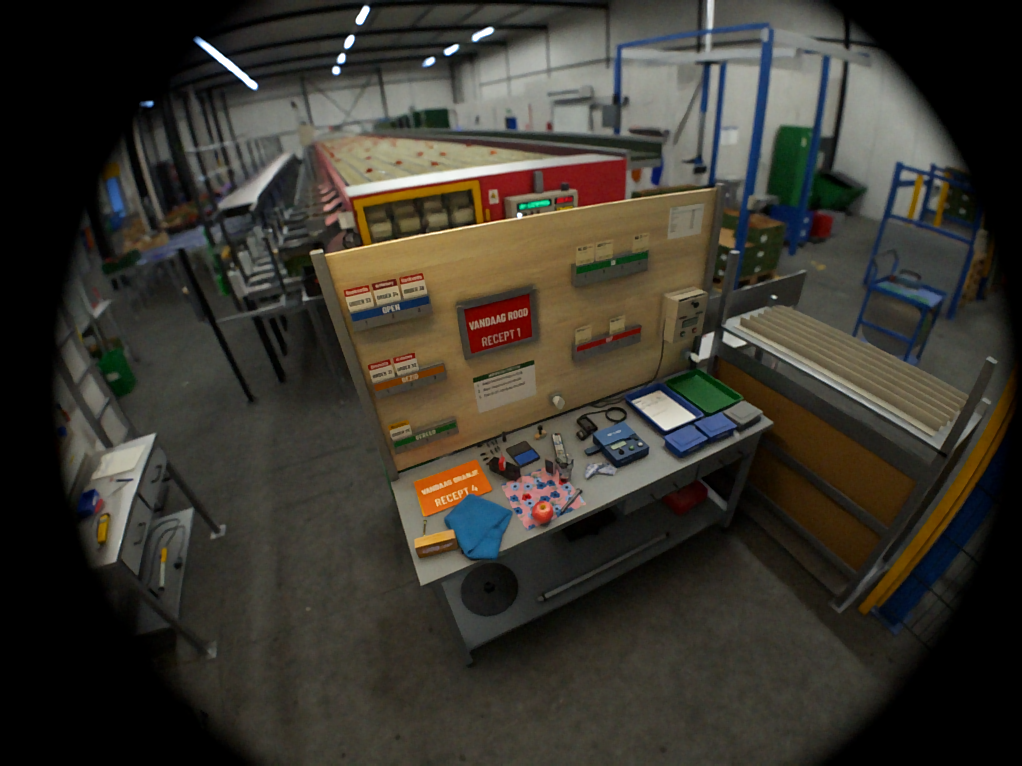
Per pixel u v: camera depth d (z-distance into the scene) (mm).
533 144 5002
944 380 3667
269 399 4085
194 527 2767
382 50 19048
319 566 2509
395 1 11239
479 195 3221
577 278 1761
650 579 2342
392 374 1613
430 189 3041
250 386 4313
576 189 3568
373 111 28004
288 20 11370
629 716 1770
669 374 2504
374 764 1628
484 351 1758
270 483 3120
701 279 2142
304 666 1999
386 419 1729
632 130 8073
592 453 1954
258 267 4844
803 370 1933
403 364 1614
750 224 5606
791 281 2612
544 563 2257
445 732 1751
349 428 3636
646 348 2215
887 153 8000
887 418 1608
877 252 5329
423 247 1453
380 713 1819
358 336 1506
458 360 1742
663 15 11970
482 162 4380
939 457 1435
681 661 1955
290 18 10287
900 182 4897
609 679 1916
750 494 2690
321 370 4492
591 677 1930
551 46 17817
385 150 7595
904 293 3490
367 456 3328
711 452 1912
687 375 2390
